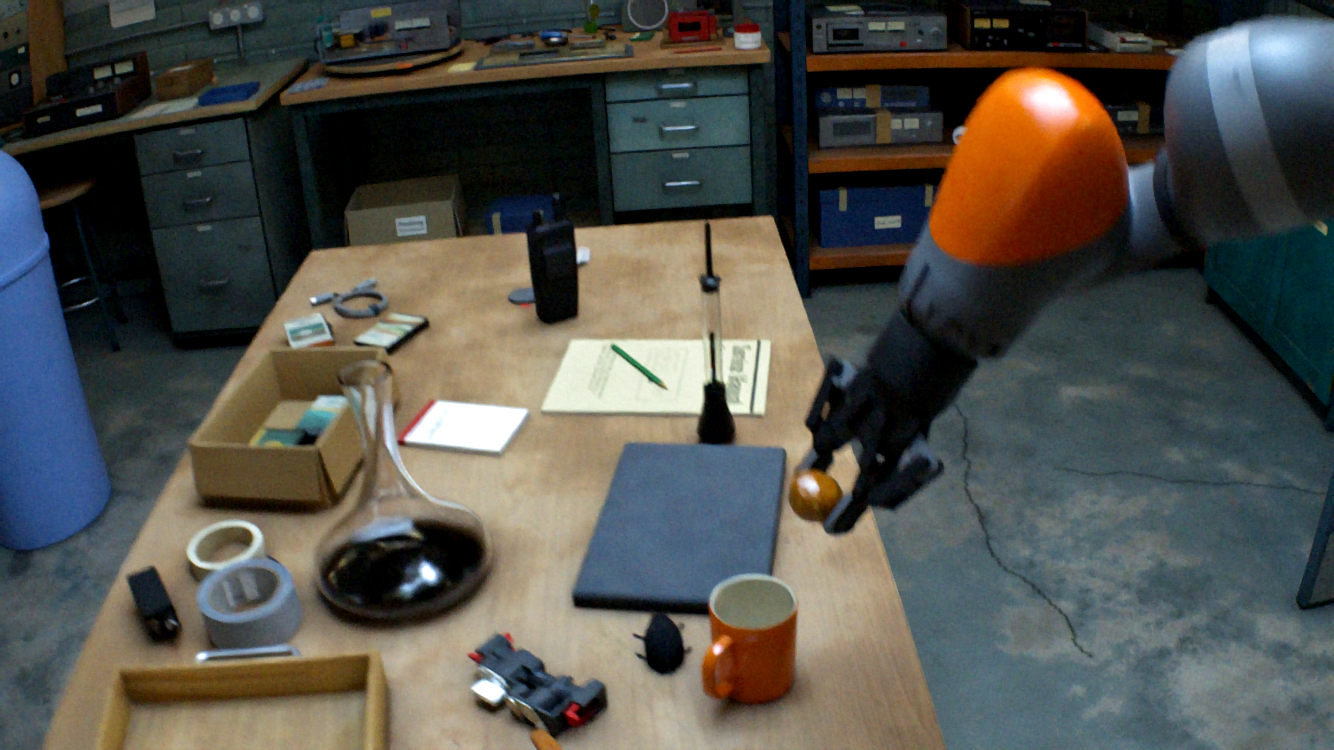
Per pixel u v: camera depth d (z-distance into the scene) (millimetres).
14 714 2005
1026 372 3207
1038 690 2062
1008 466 2776
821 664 1049
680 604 1122
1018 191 733
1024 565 2416
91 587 2465
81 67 3421
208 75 3569
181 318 3558
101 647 1084
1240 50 605
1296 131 574
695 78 3343
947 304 780
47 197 3419
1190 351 3263
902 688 1010
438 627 1124
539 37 3676
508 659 1036
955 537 2530
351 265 2042
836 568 1180
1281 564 2303
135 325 3894
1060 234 739
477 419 1488
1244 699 1943
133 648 1086
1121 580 2333
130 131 3289
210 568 1181
